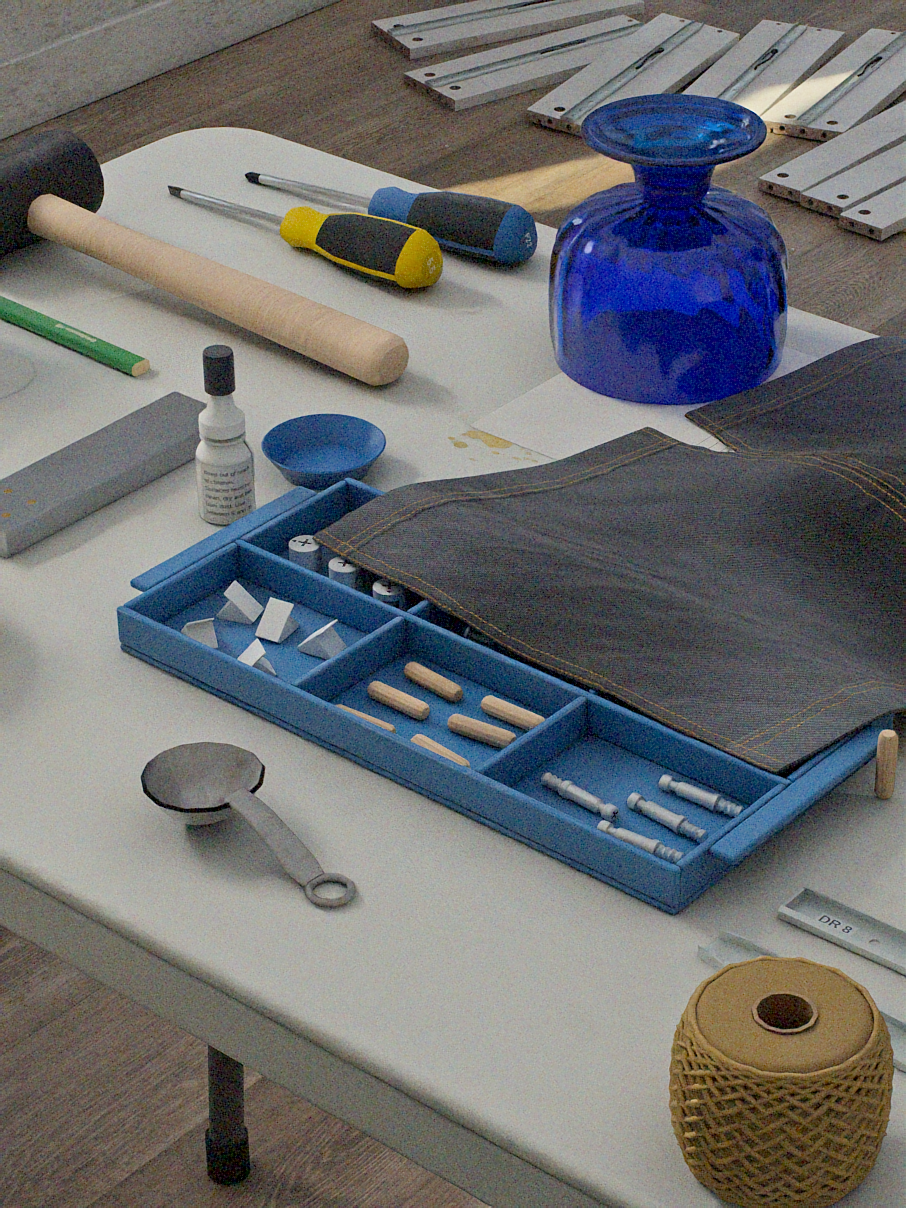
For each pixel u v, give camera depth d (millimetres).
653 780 1201
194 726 1246
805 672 1228
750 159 3611
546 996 1092
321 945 1119
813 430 1451
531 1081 1052
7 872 1183
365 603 1290
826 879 1150
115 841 1178
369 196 1708
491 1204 1057
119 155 3648
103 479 1400
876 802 1193
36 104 3716
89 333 1563
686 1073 983
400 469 1433
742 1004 991
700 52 3848
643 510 1376
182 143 1778
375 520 1345
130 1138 2128
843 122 3655
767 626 1276
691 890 1134
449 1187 2080
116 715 1254
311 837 1178
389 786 1207
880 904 1136
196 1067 2193
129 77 3827
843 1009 987
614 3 4032
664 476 1403
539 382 1508
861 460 1373
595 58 3860
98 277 1621
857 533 1334
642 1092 1046
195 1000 1128
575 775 1205
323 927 1129
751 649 1244
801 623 1294
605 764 1211
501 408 1483
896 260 3361
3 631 1312
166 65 3872
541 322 1566
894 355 1509
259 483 1423
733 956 1109
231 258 1639
